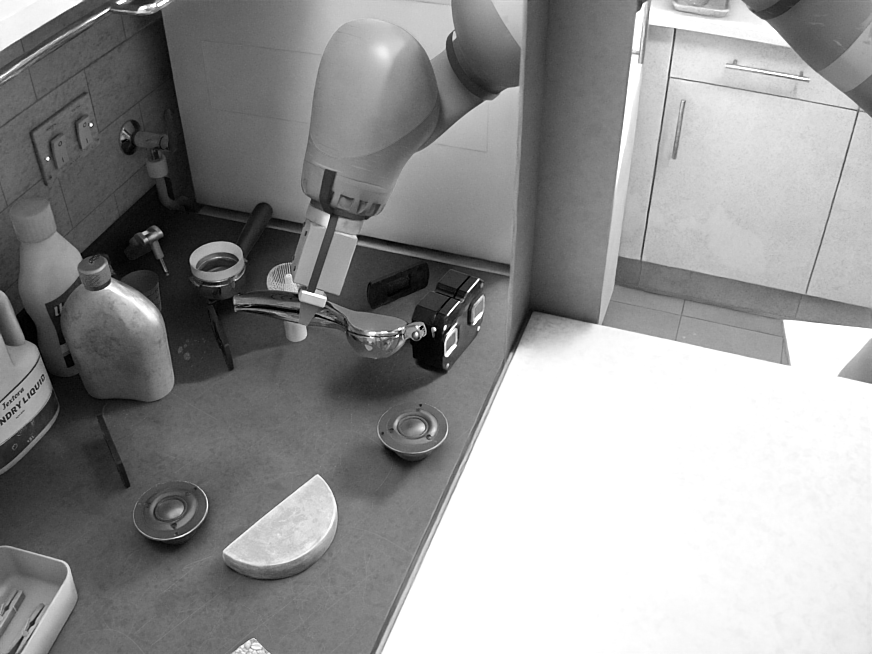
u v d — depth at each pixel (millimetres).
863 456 390
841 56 801
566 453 394
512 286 421
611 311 2679
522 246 421
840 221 2321
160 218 1434
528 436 402
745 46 2127
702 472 385
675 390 423
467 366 1184
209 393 1148
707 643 322
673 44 2208
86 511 1003
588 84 385
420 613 335
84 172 1254
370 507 1010
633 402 418
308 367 1184
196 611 906
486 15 859
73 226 1258
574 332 455
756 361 438
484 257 1338
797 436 400
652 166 2416
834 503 370
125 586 928
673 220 2496
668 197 2458
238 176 1401
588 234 432
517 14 850
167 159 1445
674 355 442
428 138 1031
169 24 1265
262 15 1207
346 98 931
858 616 328
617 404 417
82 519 994
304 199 1385
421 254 1382
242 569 929
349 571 946
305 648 876
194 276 1213
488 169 1242
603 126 395
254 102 1301
